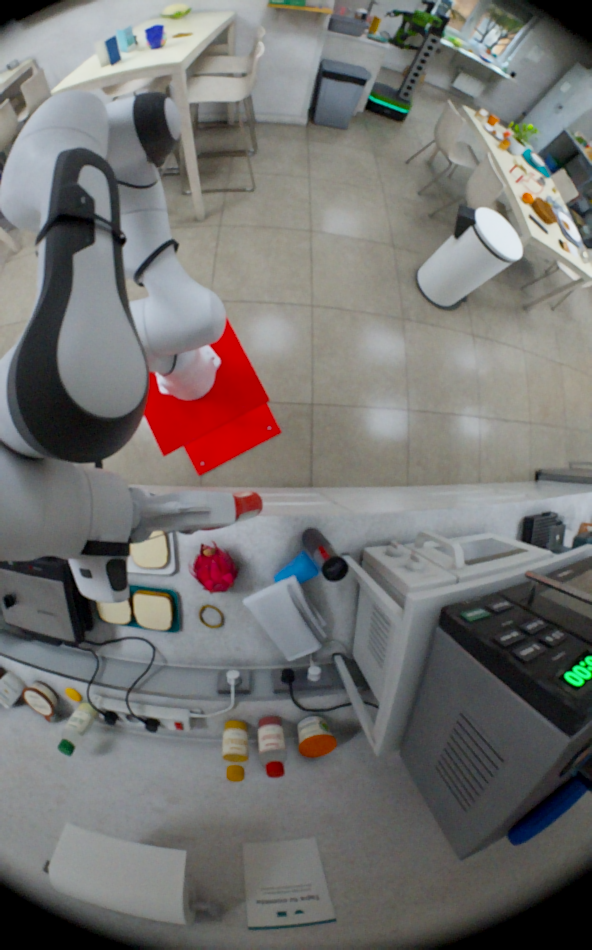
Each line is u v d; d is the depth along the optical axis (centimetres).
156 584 67.1
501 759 16.2
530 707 16.4
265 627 62.7
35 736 37.2
